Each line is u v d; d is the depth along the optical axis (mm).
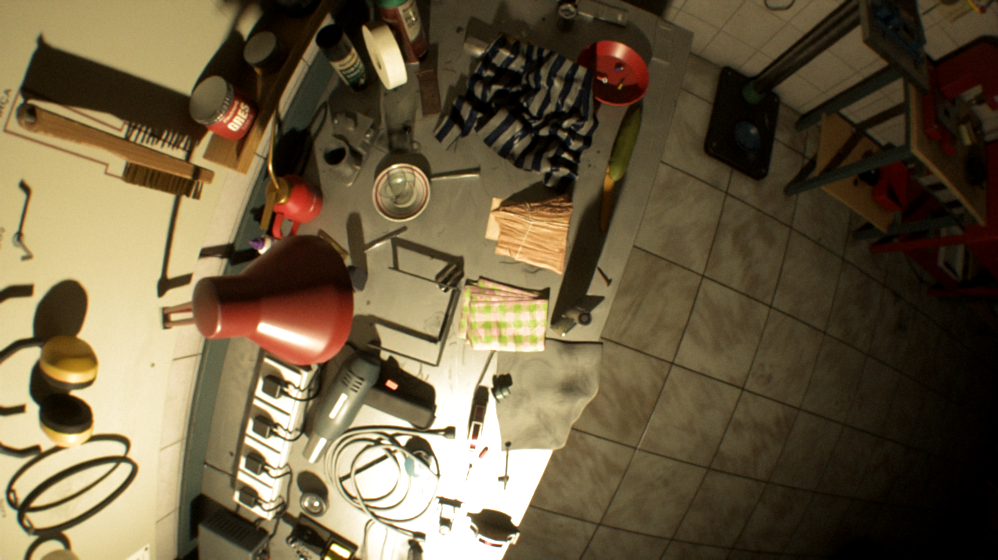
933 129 775
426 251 725
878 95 1175
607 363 1594
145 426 479
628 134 698
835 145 1381
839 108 1300
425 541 693
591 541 1568
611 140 731
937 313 1597
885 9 596
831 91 1350
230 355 718
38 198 229
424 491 711
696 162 1619
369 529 689
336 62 608
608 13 734
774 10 1109
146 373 467
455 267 711
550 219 681
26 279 233
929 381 1584
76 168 268
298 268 337
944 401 1579
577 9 734
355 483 711
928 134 809
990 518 1406
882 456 1572
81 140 232
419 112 733
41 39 165
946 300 1524
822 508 1566
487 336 707
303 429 708
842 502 1566
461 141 731
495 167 729
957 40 650
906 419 1578
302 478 711
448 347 719
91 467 327
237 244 655
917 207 1400
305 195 654
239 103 420
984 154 819
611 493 1576
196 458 671
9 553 169
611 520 1571
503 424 714
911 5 696
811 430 1581
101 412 376
